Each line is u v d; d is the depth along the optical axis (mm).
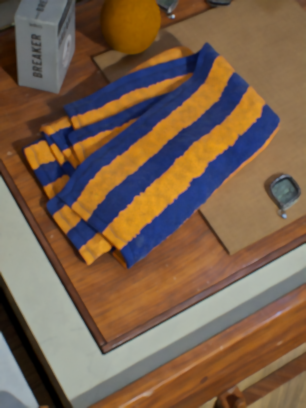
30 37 1019
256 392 1025
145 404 843
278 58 1116
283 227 973
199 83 1038
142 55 1106
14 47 1110
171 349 881
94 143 994
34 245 942
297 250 957
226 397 996
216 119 1004
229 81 1028
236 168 987
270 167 1014
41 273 923
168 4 1167
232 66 1103
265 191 994
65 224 949
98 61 1096
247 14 1160
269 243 960
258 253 952
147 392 834
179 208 956
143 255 934
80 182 961
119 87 1043
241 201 984
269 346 916
